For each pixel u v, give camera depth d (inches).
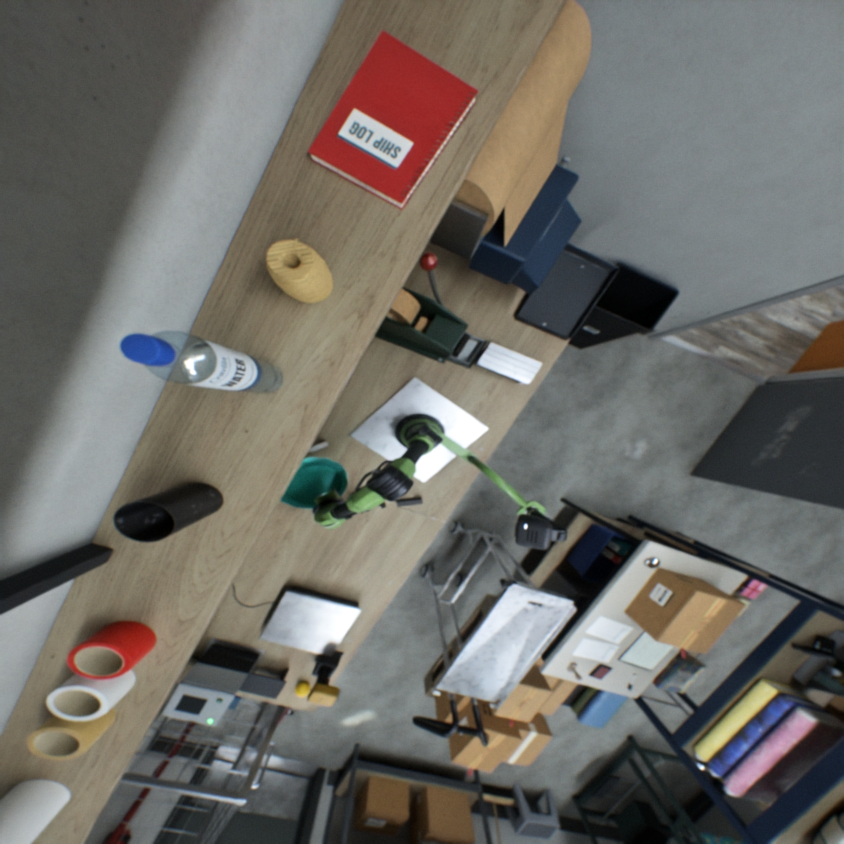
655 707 97.92
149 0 8.83
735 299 50.62
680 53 25.67
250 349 16.50
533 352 37.20
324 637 41.74
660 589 49.17
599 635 53.74
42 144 8.53
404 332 31.41
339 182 15.06
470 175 18.21
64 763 21.79
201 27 10.19
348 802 80.03
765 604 91.38
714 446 78.15
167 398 16.81
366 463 39.07
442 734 42.51
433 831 81.56
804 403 65.02
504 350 34.61
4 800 20.90
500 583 84.69
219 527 18.59
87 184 9.82
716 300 52.41
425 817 84.95
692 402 76.36
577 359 72.46
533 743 72.99
